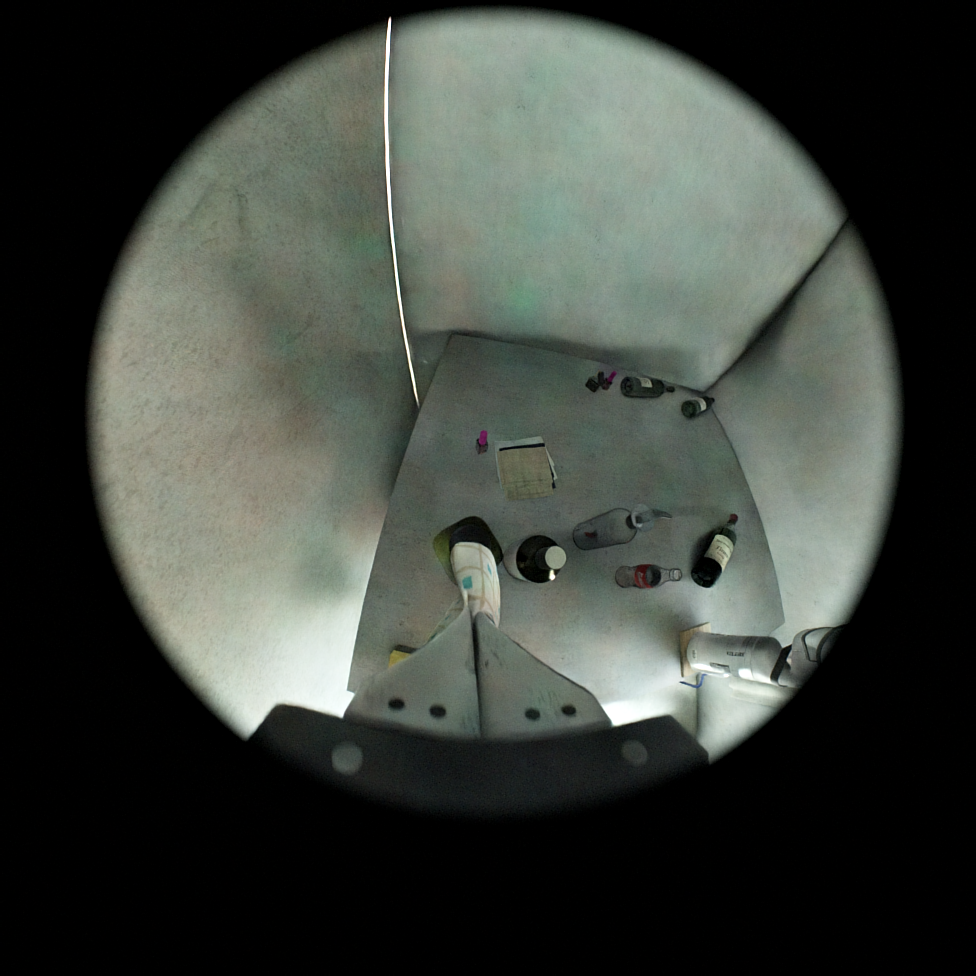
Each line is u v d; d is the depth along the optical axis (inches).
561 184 18.55
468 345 33.16
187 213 3.26
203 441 6.89
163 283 3.53
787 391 23.36
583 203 19.97
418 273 28.49
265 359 10.82
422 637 12.22
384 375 31.60
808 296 17.43
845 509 11.19
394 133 13.84
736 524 20.12
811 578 12.94
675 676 10.29
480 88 10.58
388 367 32.63
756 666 5.52
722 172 12.32
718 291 24.83
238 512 8.96
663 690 22.61
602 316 32.42
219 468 7.87
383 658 10.69
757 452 28.68
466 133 14.53
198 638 3.88
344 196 13.11
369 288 22.38
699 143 10.84
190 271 4.59
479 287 30.27
